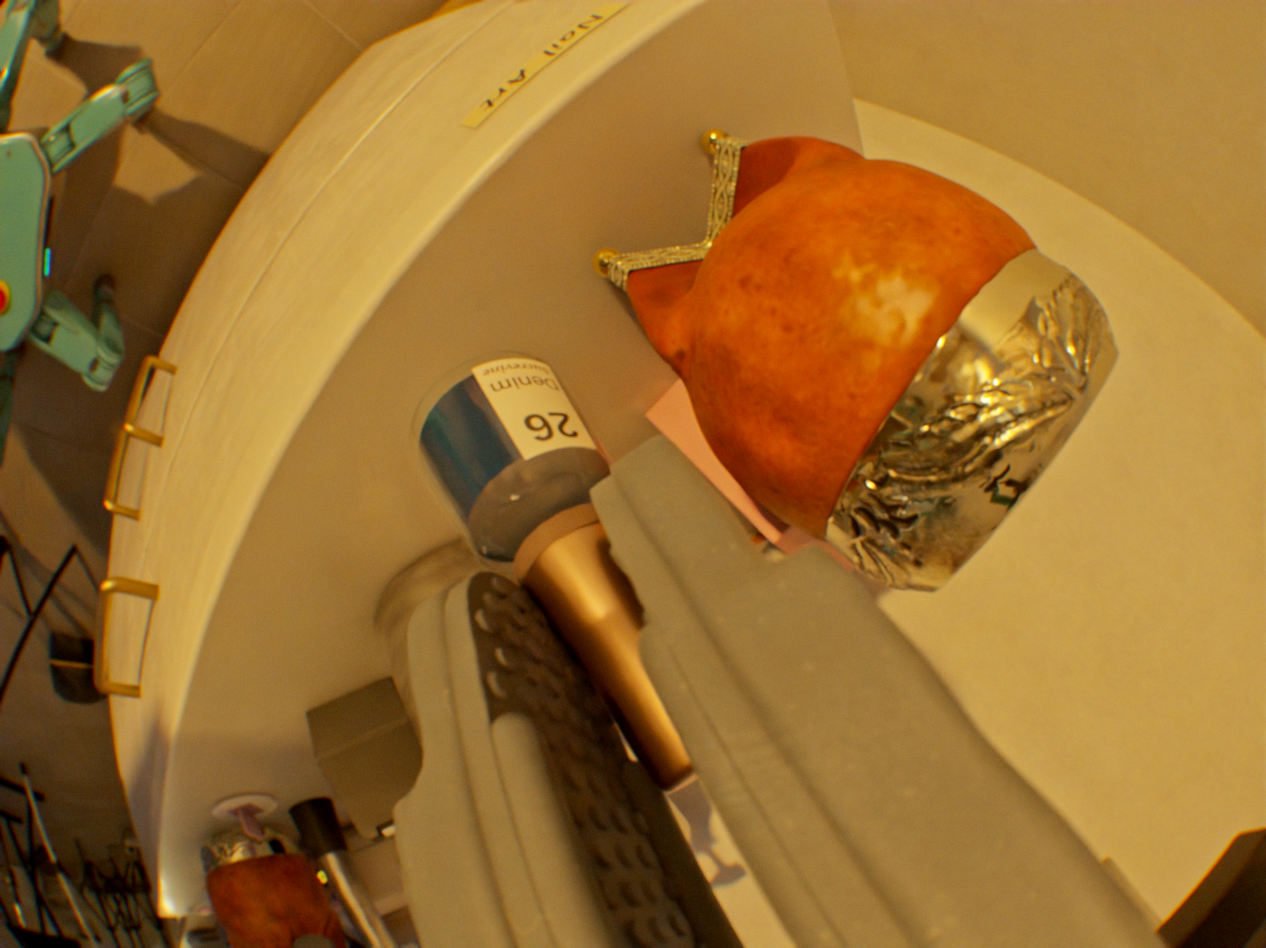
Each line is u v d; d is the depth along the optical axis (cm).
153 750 14.9
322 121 30.3
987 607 33.1
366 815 13.9
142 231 41.5
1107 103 23.7
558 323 13.3
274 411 10.6
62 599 54.5
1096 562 29.8
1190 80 14.0
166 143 35.9
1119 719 25.5
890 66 41.4
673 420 18.0
